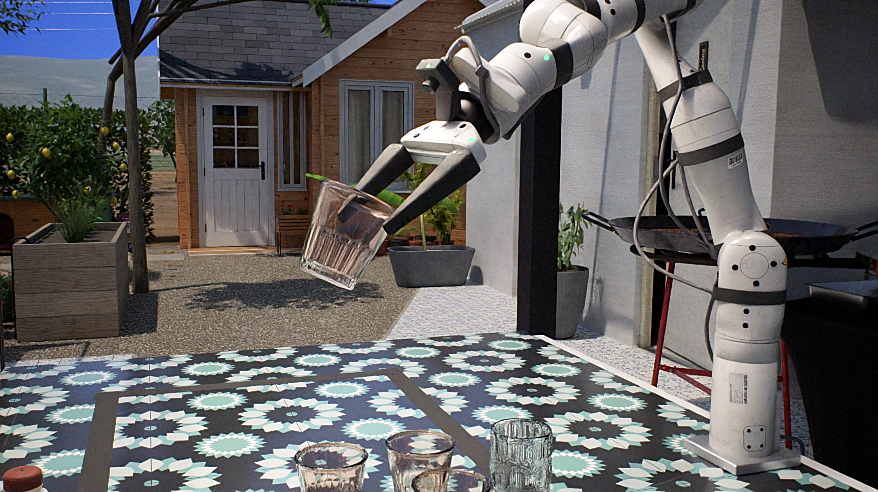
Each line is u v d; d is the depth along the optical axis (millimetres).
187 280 7557
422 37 9856
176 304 6368
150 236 10307
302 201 10411
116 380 1593
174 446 1240
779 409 1195
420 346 1898
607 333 5351
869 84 3983
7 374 1628
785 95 3830
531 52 904
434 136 866
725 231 1219
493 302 6560
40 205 9199
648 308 5026
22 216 9148
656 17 1089
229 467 1160
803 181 3920
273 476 1129
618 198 5176
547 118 3047
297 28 10683
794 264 2753
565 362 1764
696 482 1122
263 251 9755
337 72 9574
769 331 1152
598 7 988
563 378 1638
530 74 896
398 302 6544
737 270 1149
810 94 3876
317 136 9583
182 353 4826
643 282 5009
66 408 1417
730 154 1159
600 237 5405
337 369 1690
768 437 1176
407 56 9823
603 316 5394
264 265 8605
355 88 9686
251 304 6398
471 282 7571
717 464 1179
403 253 7117
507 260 6898
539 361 1771
